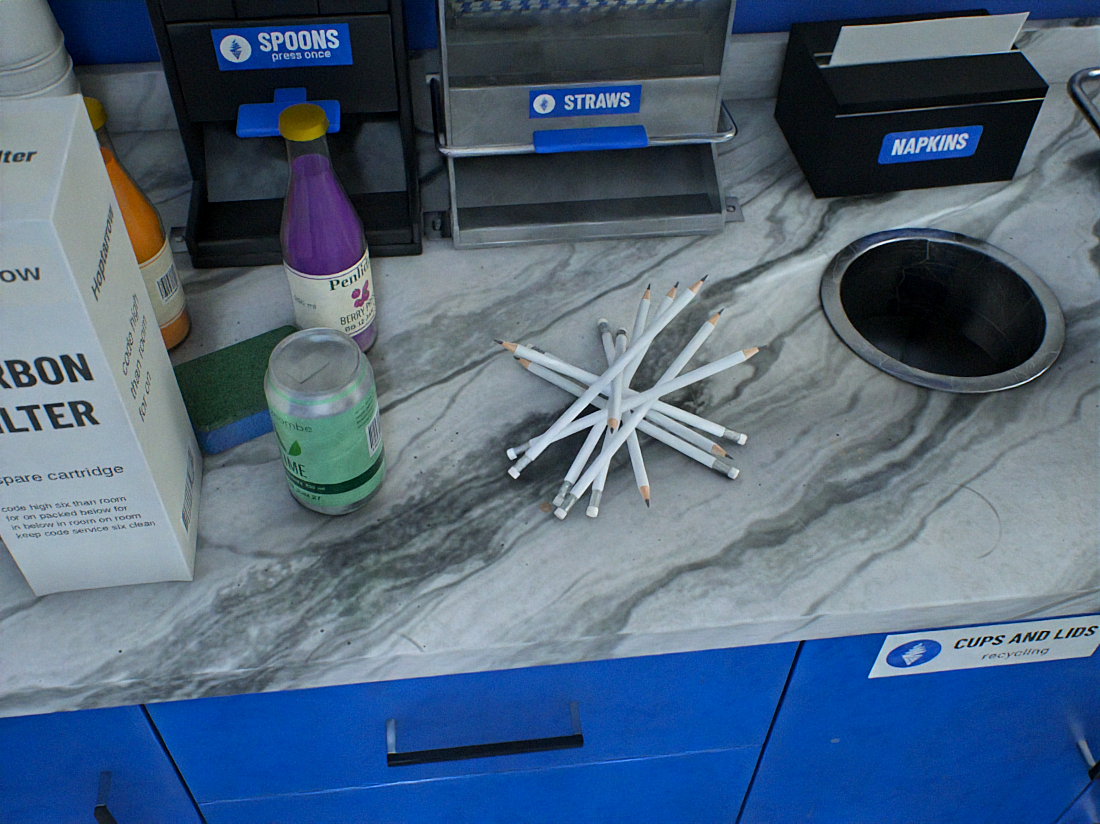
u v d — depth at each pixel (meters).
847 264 0.929
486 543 0.746
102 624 0.701
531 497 0.771
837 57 0.948
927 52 0.959
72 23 0.973
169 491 0.677
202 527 0.750
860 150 0.956
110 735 0.765
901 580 0.732
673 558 0.740
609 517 0.761
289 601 0.714
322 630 0.701
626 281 0.915
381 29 0.857
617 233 0.942
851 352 0.867
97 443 0.616
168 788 0.834
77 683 0.676
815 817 1.028
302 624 0.704
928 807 1.042
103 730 0.759
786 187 0.999
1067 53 1.089
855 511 0.768
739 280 0.918
